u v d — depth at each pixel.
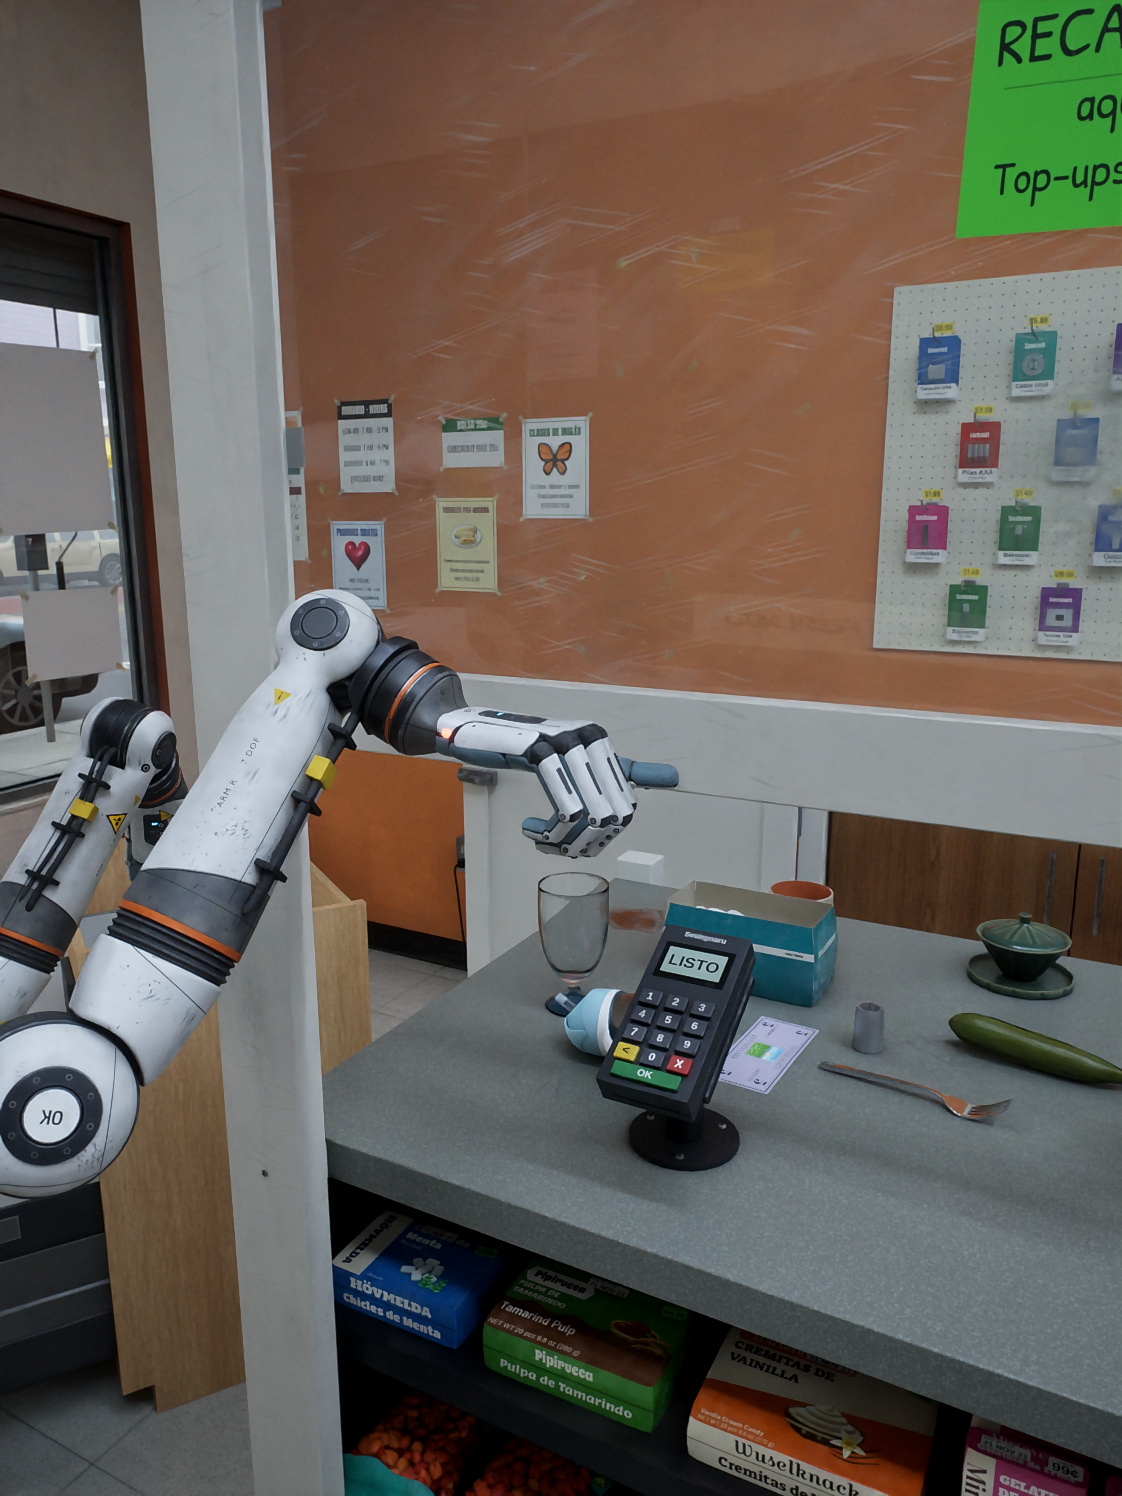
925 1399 0.920
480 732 0.641
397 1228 1.136
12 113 3.119
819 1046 1.166
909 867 2.502
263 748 0.652
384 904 3.798
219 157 0.791
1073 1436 0.713
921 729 0.632
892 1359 0.765
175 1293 1.861
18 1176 0.556
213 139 0.791
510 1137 1.002
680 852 2.733
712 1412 0.909
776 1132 1.008
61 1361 1.816
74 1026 0.588
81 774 0.961
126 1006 0.590
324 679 0.675
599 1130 1.012
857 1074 1.096
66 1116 0.564
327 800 3.833
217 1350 1.918
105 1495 1.733
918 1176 0.941
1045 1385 0.718
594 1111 1.044
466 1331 1.042
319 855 3.902
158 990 0.600
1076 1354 0.744
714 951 0.979
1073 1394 0.711
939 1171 0.948
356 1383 1.191
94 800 0.967
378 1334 1.050
